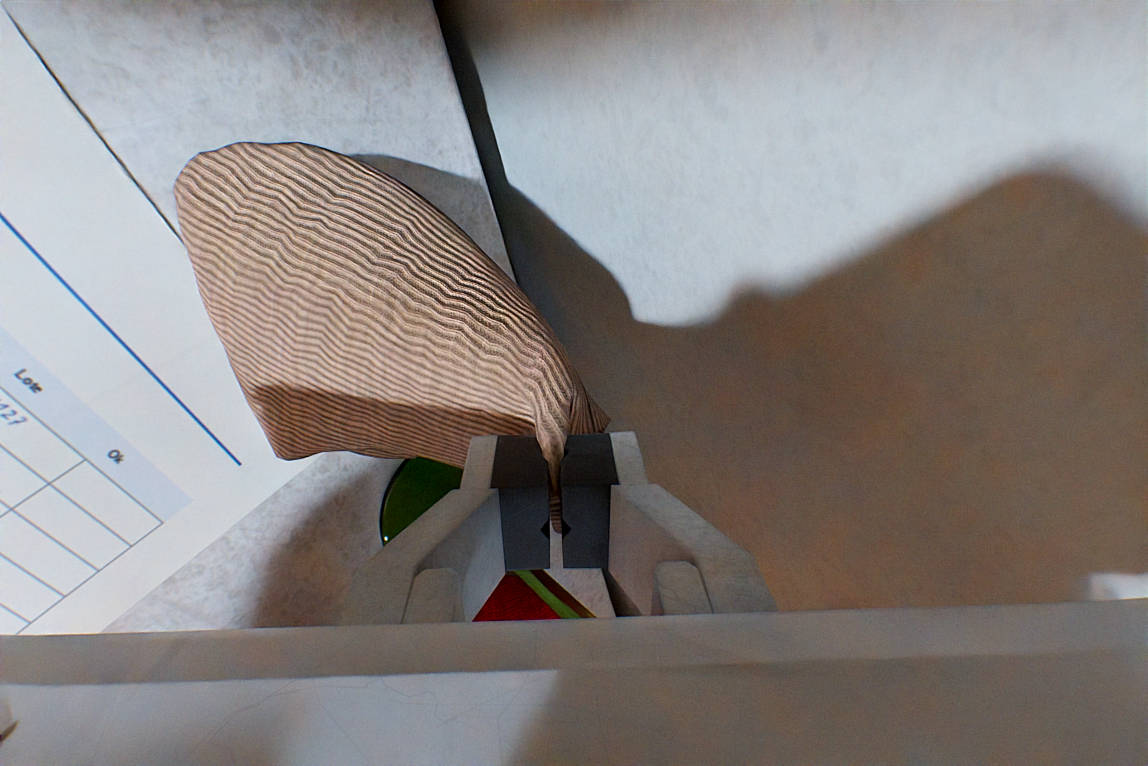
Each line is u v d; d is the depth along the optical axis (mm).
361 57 154
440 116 175
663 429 228
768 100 124
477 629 52
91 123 120
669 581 65
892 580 172
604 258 200
